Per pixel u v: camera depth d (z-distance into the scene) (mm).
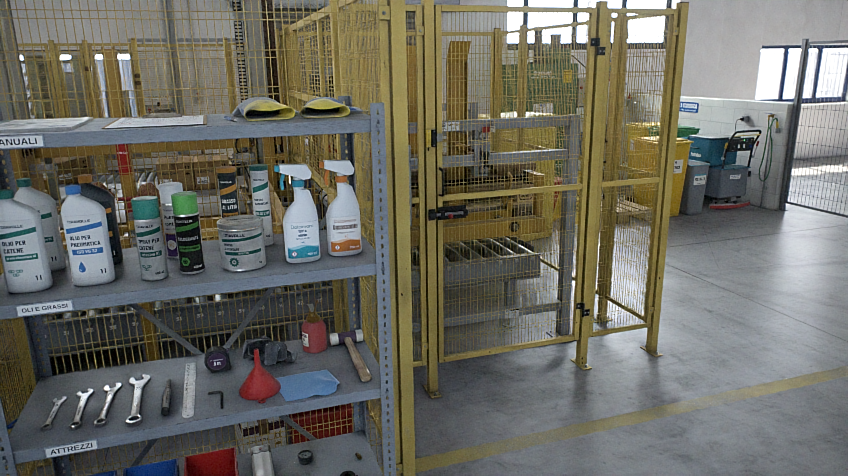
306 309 3769
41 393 1762
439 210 3288
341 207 1699
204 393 1748
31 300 1435
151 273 1550
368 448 2144
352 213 1712
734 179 7693
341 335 2029
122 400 1718
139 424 1601
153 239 1533
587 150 3487
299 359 1942
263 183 1796
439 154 3214
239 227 1583
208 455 1927
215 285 1544
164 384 1802
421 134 3161
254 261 1624
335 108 1775
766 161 7708
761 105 7747
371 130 1566
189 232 1574
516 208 4397
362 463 2063
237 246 1596
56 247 1630
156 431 1588
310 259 1684
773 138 7628
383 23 1984
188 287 1524
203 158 5593
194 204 1572
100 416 1626
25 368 2672
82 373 1875
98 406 1689
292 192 5367
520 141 5444
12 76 4352
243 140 5086
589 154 3514
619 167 4149
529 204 4422
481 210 4313
